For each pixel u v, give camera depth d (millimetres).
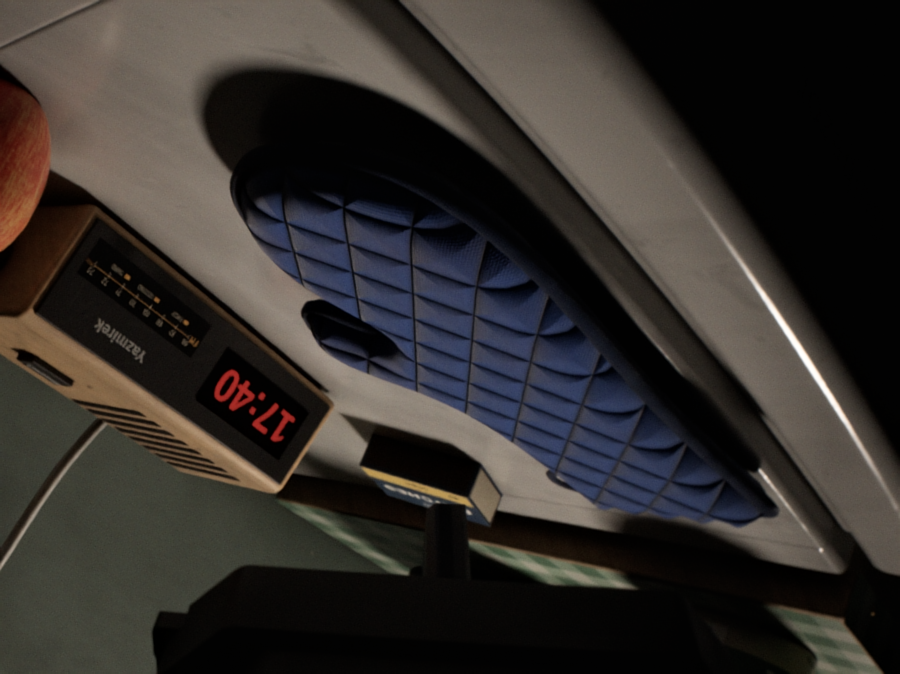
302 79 348
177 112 409
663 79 286
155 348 574
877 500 436
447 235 355
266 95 368
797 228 337
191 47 359
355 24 308
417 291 396
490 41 290
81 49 392
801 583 565
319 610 219
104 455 858
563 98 299
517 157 348
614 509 617
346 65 329
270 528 954
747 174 315
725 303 358
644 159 306
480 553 786
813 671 623
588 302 401
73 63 405
